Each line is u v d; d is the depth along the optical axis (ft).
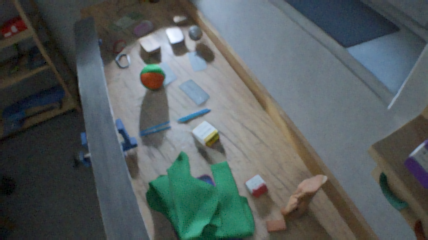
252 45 2.957
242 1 2.744
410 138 1.122
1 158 6.335
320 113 2.228
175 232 2.307
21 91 7.148
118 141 2.408
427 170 0.942
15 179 5.924
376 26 1.852
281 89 2.728
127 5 4.941
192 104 3.230
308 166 2.602
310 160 2.522
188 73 3.572
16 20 4.995
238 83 3.413
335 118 2.051
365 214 2.056
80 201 5.568
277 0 2.172
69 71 7.386
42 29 6.197
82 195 5.658
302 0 2.093
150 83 3.198
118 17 4.665
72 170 6.063
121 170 2.222
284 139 2.867
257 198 2.479
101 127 2.518
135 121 3.112
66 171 6.049
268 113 3.063
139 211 1.993
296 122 2.687
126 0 5.090
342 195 2.203
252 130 2.959
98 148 2.369
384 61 1.611
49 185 5.819
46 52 5.541
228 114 3.111
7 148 6.536
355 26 1.846
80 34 3.587
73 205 5.508
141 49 3.974
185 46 3.949
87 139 2.438
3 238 4.965
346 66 1.730
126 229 1.905
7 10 5.351
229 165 2.710
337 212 2.335
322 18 1.911
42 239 5.004
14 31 4.990
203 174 2.656
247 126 2.995
